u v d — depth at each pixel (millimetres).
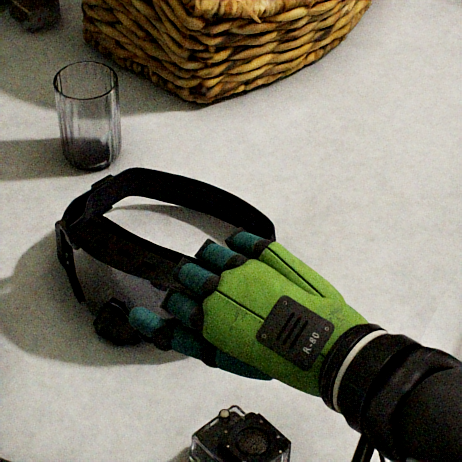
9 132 1251
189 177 1201
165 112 1278
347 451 955
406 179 1197
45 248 1123
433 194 1181
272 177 1203
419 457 637
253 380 1008
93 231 1026
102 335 1031
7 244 1127
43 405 989
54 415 982
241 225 1136
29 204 1168
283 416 980
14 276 1097
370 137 1246
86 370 1017
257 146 1237
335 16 1308
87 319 1058
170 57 1255
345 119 1269
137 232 1139
